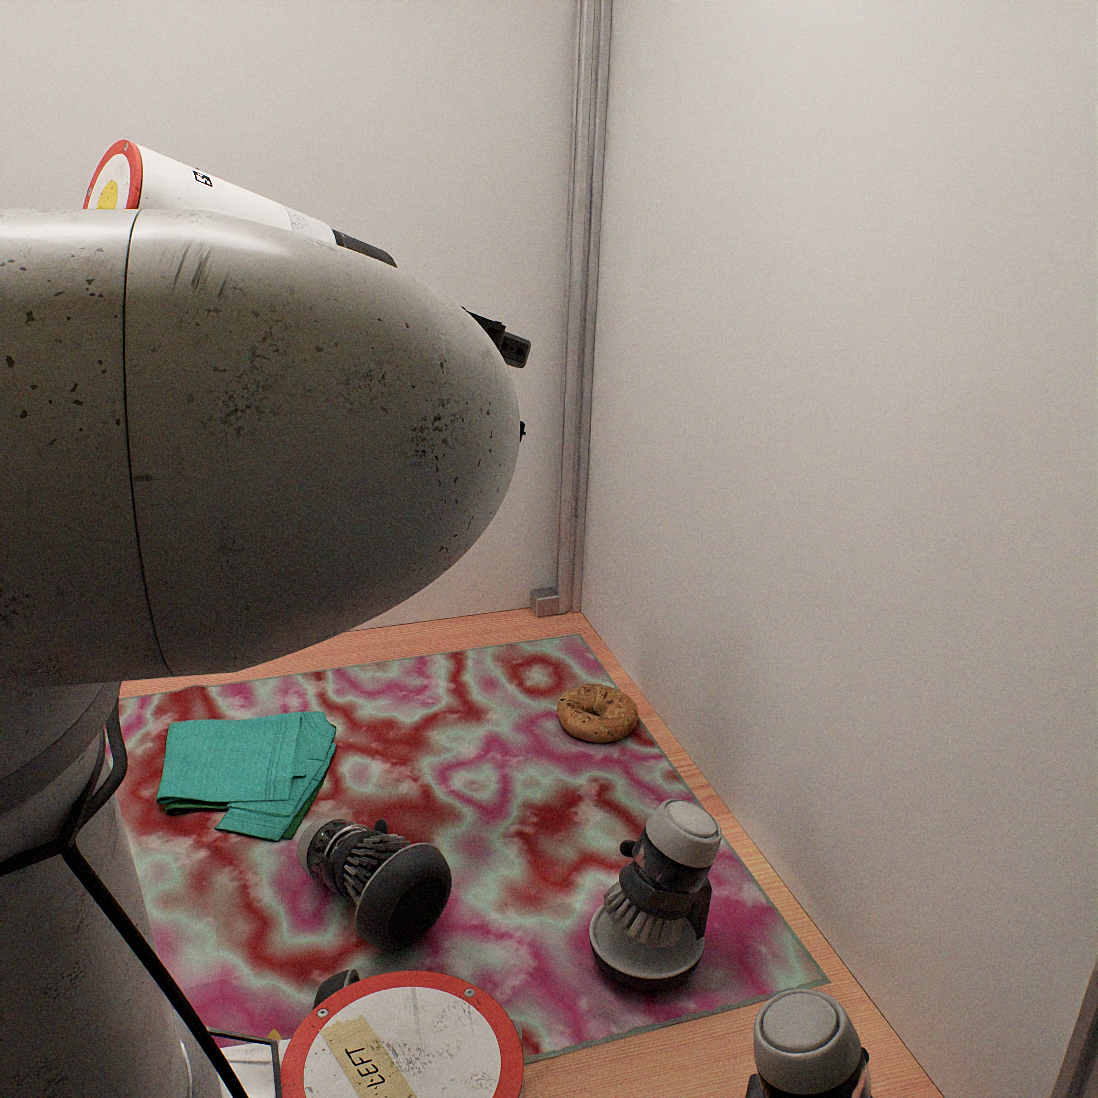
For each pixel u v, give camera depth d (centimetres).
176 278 23.3
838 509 82.6
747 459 95.1
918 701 75.8
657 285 108.5
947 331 68.9
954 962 75.2
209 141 107.1
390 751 112.7
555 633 136.0
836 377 80.9
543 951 89.0
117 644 24.4
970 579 69.4
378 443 24.8
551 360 128.5
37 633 23.6
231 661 26.0
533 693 123.4
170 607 23.8
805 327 84.1
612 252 118.4
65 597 23.1
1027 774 66.4
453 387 26.8
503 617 139.2
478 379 28.0
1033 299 61.7
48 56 99.9
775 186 86.0
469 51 111.5
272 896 93.5
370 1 106.6
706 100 95.0
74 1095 38.6
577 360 126.3
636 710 117.4
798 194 83.1
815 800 90.5
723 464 99.4
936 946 77.0
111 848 35.6
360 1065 52.6
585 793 107.6
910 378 72.8
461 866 97.7
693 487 105.8
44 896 32.6
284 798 103.5
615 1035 81.8
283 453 23.4
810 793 91.1
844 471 81.3
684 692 113.1
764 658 96.1
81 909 34.4
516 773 110.1
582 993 85.3
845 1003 85.4
